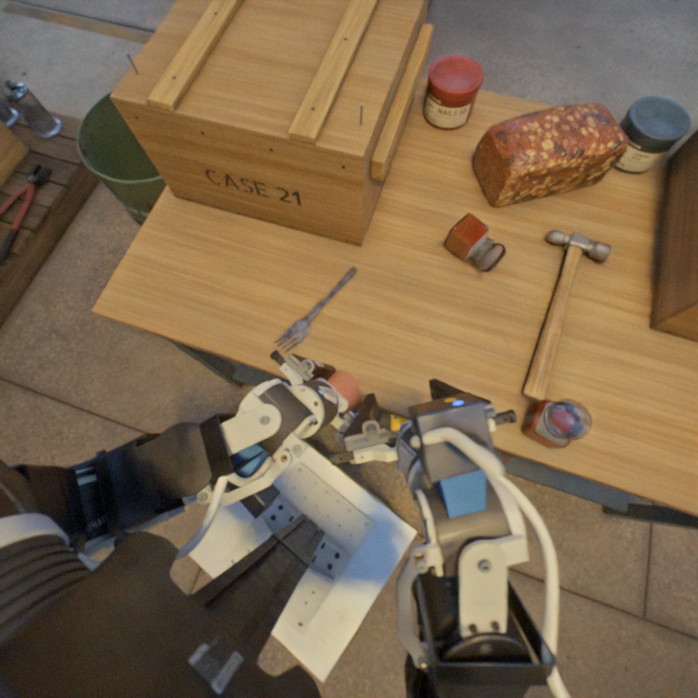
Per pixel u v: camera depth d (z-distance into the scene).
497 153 0.693
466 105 0.792
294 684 0.207
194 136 0.605
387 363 0.671
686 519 0.924
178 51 0.613
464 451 0.199
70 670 0.128
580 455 0.614
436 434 0.217
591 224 0.756
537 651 0.252
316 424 0.376
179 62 0.587
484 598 0.235
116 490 0.350
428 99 0.809
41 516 0.193
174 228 0.773
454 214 0.770
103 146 1.263
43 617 0.139
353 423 0.394
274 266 0.739
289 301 0.714
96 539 0.356
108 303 0.720
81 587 0.164
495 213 0.769
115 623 0.159
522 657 0.241
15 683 0.113
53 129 1.642
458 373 0.662
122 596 0.175
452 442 0.207
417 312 0.701
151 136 0.639
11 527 0.173
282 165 0.604
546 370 0.636
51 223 1.560
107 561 0.193
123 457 0.358
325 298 0.708
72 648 0.135
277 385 0.370
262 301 0.715
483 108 0.863
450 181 0.798
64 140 1.642
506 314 0.697
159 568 0.216
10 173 1.580
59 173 1.583
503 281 0.719
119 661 0.144
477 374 0.661
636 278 0.715
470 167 0.809
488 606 0.236
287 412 0.352
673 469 0.604
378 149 0.595
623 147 0.689
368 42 0.611
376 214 0.774
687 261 0.641
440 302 0.707
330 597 0.768
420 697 0.315
